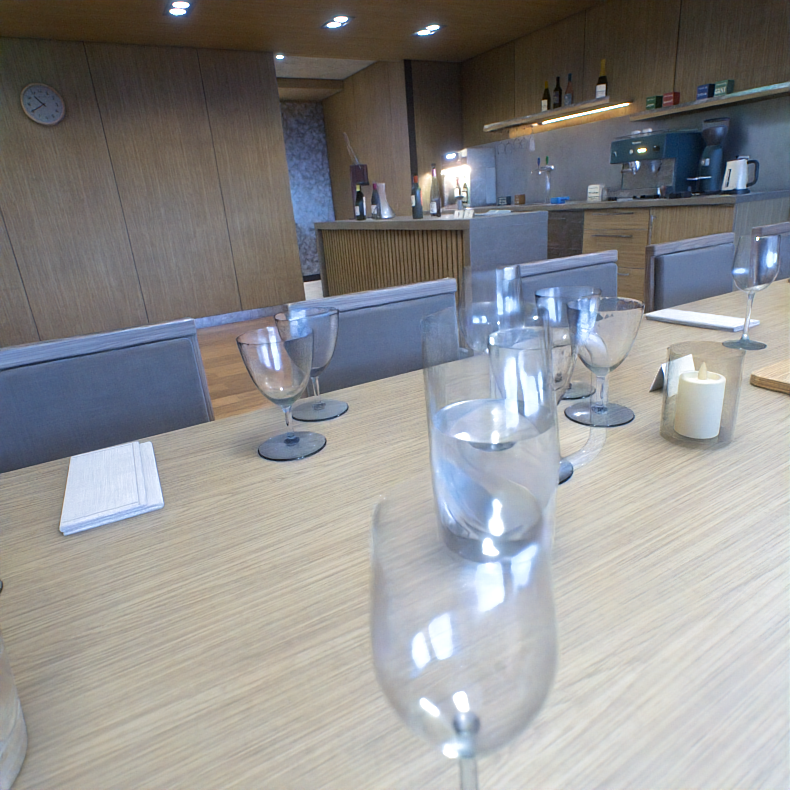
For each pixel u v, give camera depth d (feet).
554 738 1.026
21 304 15.317
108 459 2.305
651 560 1.486
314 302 3.756
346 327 3.851
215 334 16.762
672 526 1.624
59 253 15.457
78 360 3.150
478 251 10.532
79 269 15.798
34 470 2.352
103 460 2.299
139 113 15.557
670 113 13.072
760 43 11.829
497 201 19.076
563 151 16.976
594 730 1.035
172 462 2.321
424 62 19.436
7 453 3.043
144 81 15.422
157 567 1.626
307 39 15.923
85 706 1.175
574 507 1.760
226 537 1.750
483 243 10.543
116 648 1.329
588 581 1.426
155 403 3.401
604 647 1.218
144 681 1.227
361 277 15.040
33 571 1.655
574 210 14.640
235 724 1.106
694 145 13.173
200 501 1.984
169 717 1.133
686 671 1.143
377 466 2.140
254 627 1.360
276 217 18.230
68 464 2.384
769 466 1.911
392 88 20.005
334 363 3.859
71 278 15.756
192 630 1.367
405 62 19.087
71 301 15.902
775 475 1.851
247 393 11.027
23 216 14.833
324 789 0.969
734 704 1.063
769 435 2.135
